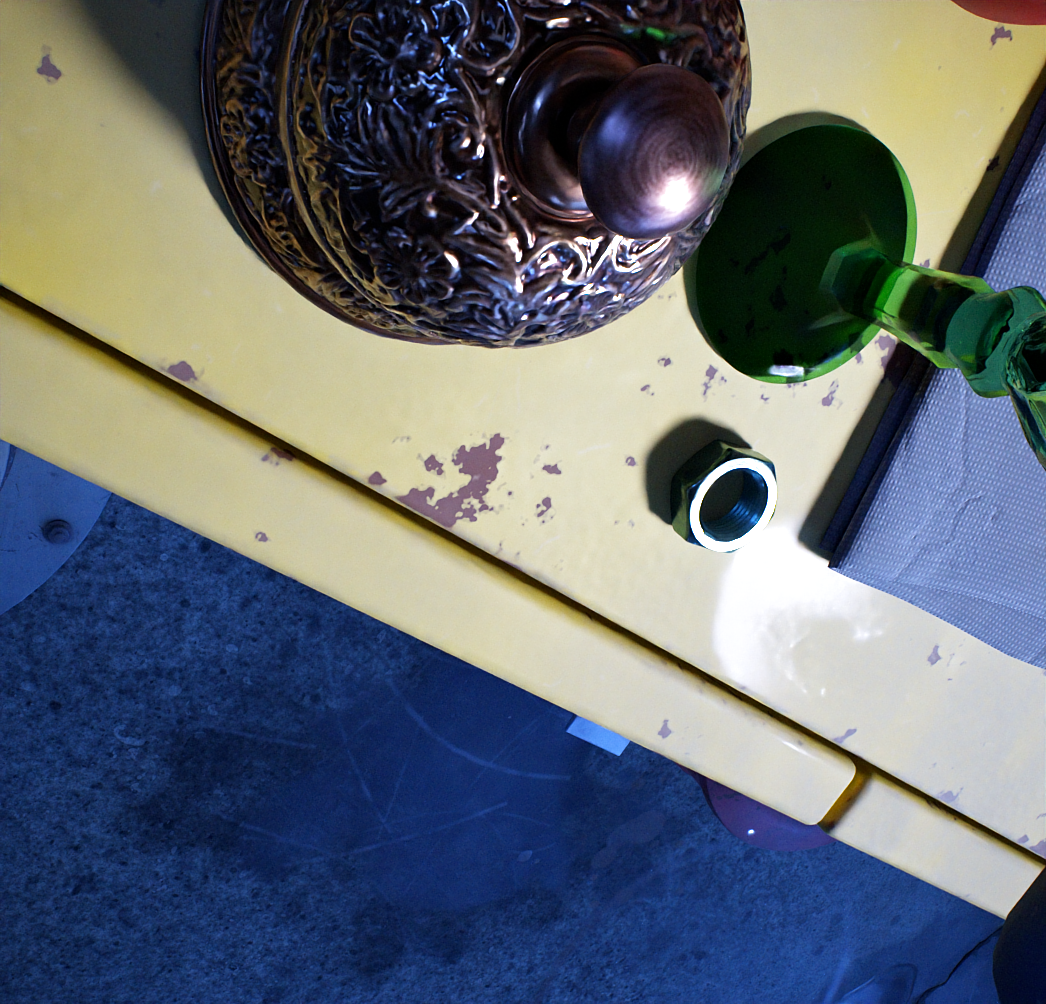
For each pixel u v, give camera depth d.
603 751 1.635
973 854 0.454
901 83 0.302
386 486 0.293
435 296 0.222
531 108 0.202
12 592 1.184
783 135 0.295
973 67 0.308
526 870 1.671
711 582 0.345
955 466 0.351
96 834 1.387
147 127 0.240
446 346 0.284
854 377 0.334
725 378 0.318
